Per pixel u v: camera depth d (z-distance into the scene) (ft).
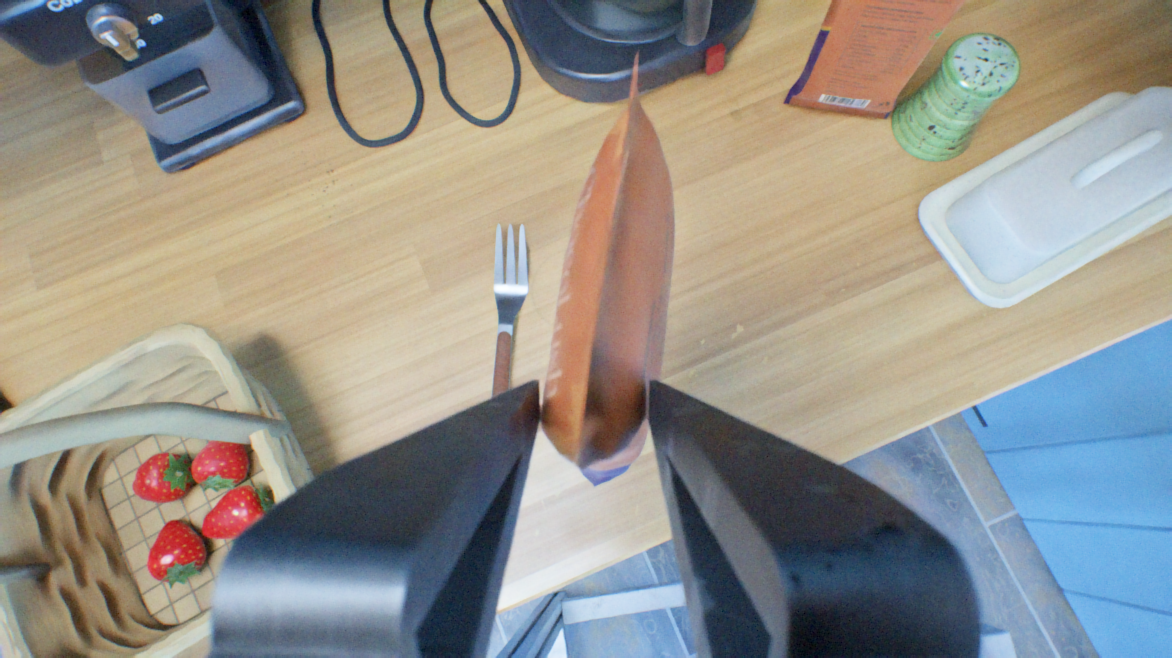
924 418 1.528
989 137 1.679
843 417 1.540
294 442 1.544
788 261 1.635
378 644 0.225
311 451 1.596
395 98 1.808
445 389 1.612
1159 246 1.588
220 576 0.228
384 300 1.674
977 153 1.671
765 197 1.677
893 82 1.481
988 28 1.750
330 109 1.812
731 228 1.664
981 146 1.674
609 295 0.426
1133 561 3.115
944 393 1.539
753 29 1.791
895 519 0.252
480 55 1.824
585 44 1.661
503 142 1.758
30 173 1.822
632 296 0.446
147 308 1.708
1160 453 2.700
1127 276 1.576
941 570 0.227
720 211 1.676
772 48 1.775
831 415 1.542
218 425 1.188
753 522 0.253
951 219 1.580
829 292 1.610
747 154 1.708
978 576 4.187
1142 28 1.723
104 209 1.782
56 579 1.385
